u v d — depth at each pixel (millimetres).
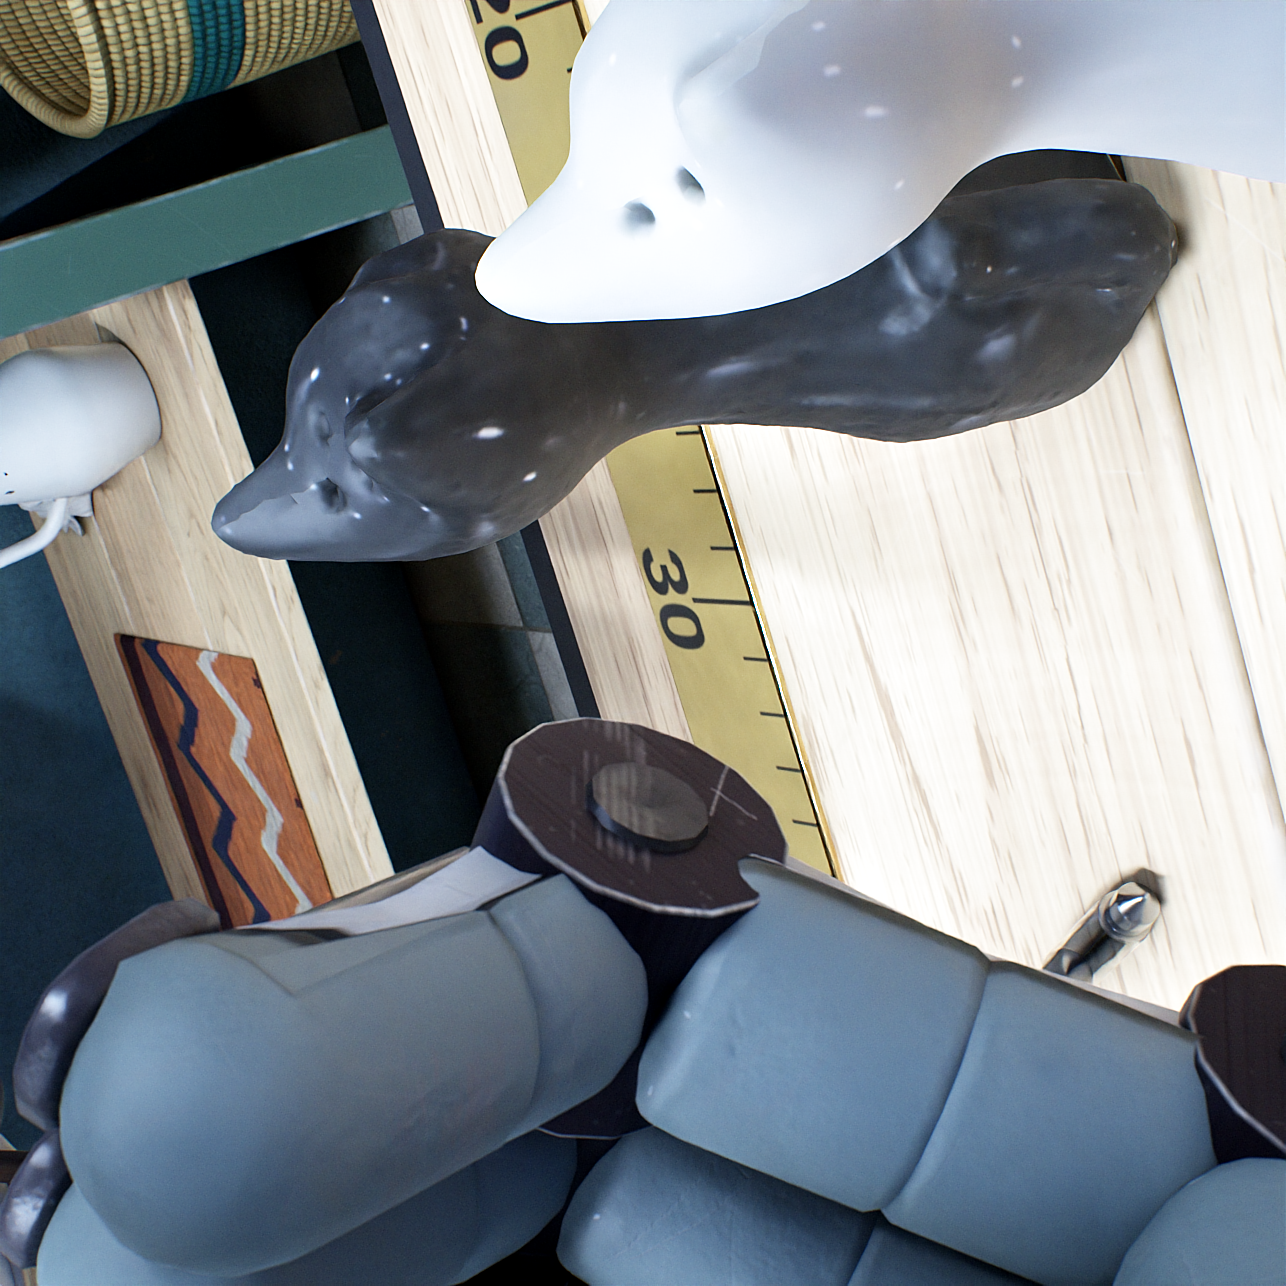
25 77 1901
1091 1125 103
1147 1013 109
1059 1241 105
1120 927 335
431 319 241
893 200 186
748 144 171
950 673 357
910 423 282
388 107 433
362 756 2334
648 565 411
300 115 2164
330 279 2240
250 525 254
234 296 2243
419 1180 95
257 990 90
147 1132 88
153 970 91
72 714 2169
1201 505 305
